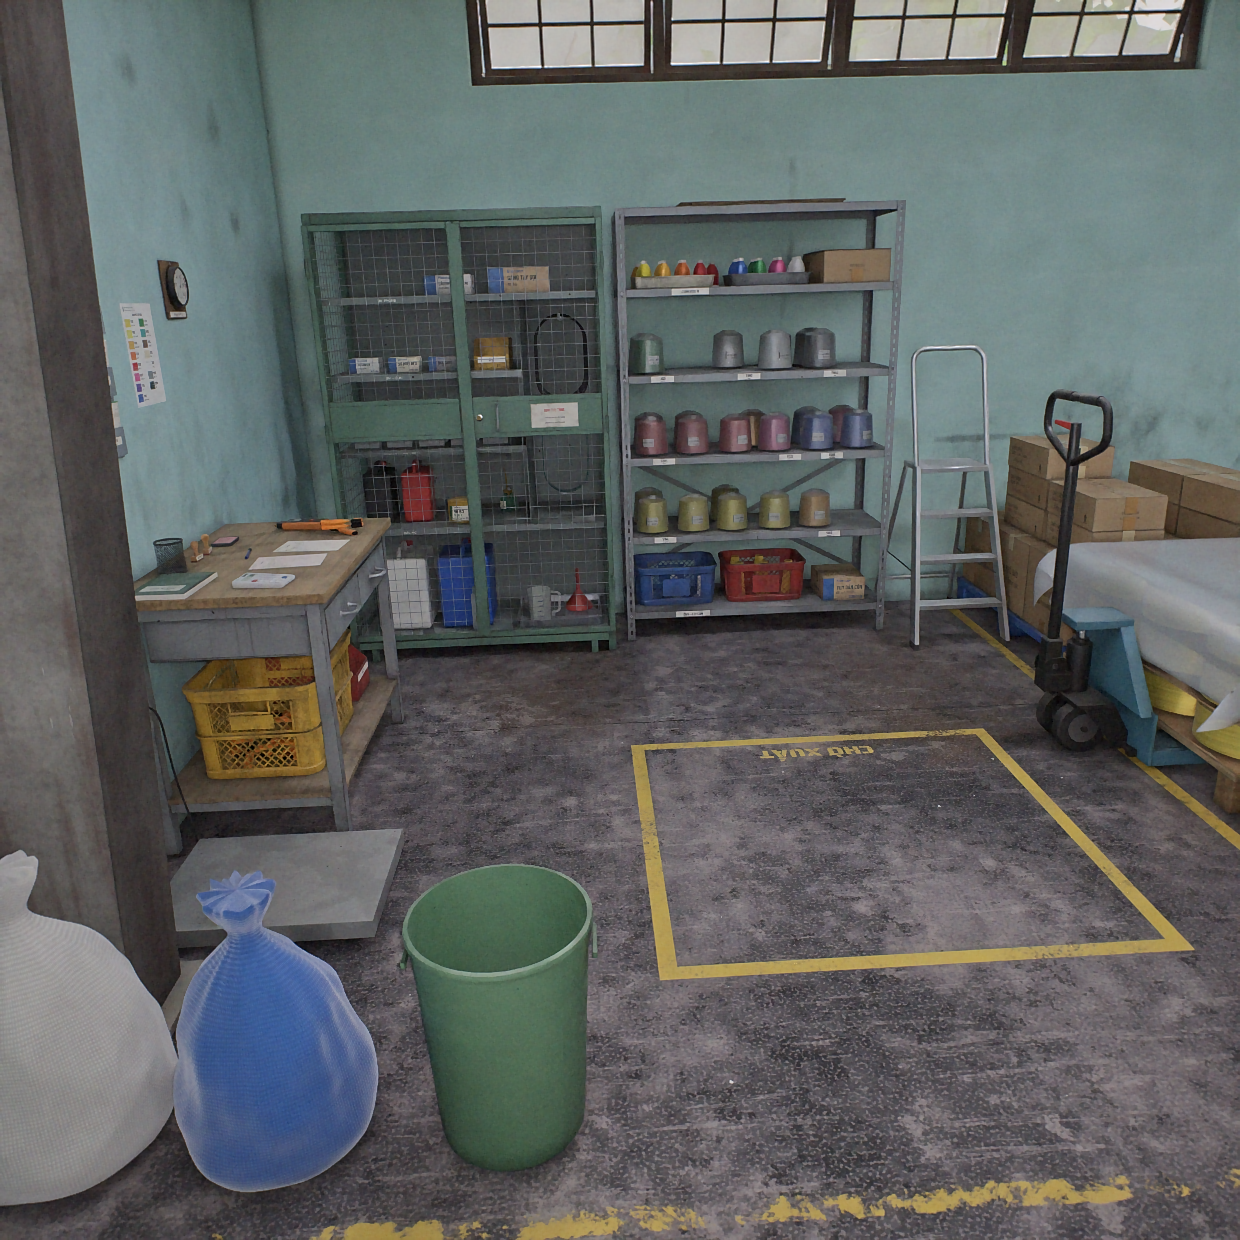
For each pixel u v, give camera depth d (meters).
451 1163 1.840
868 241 4.561
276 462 4.225
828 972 2.327
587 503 4.774
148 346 3.012
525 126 4.348
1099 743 3.452
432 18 4.201
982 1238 1.662
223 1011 1.723
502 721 3.788
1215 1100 1.929
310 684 2.892
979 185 4.516
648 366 4.293
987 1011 2.185
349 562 2.981
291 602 2.665
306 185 4.378
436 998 1.710
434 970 1.671
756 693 3.981
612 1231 1.696
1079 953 2.366
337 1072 1.793
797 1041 2.115
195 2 3.524
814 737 3.565
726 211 4.077
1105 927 2.459
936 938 2.438
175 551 2.881
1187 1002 2.194
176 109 3.311
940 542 5.038
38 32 1.655
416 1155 1.860
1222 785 2.989
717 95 4.347
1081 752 3.389
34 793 2.073
